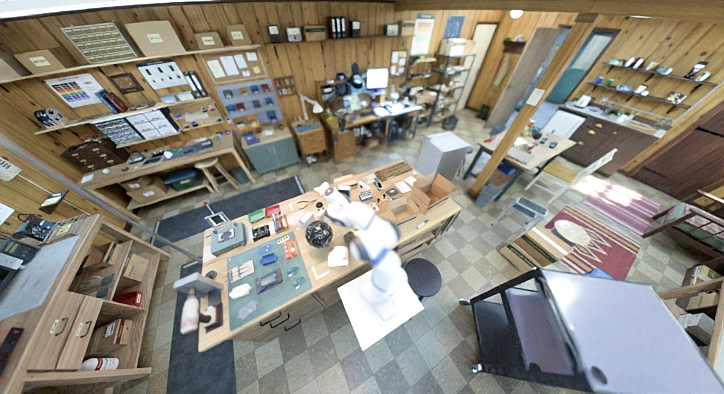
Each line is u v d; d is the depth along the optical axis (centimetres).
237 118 275.6
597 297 90.5
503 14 386.0
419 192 141.3
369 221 68.4
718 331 98.8
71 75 170.9
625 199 278.7
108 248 166.9
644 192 290.6
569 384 75.0
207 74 227.3
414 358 151.8
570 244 207.3
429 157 252.7
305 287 110.4
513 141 213.5
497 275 200.0
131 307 150.6
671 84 245.7
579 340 78.2
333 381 142.0
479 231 240.8
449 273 202.5
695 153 247.8
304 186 305.3
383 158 361.5
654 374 68.4
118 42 166.6
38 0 79.7
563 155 361.4
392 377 143.5
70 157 193.8
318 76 295.0
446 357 151.8
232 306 102.8
